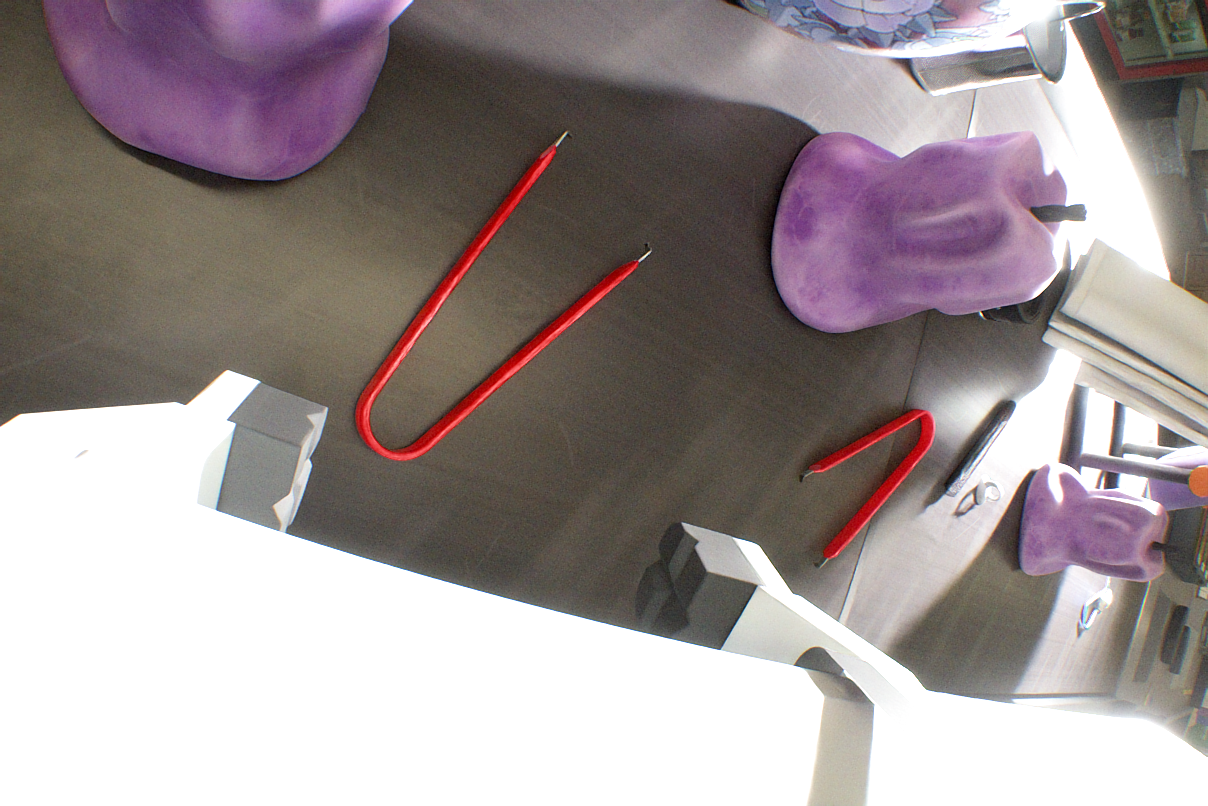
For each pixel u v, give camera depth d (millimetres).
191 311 169
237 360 178
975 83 348
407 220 203
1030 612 581
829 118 319
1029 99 469
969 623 490
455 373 219
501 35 213
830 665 68
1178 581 1233
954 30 209
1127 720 79
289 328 186
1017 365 486
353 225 193
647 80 251
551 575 251
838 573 365
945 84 358
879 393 368
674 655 53
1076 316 498
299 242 184
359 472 203
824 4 218
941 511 432
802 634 89
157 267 162
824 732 50
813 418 334
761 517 319
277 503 79
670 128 260
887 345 368
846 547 367
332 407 196
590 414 253
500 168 220
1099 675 836
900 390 382
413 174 202
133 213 156
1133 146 3223
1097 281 502
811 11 226
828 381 338
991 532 491
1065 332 507
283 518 80
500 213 215
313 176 184
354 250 195
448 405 219
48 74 137
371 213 196
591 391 252
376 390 195
